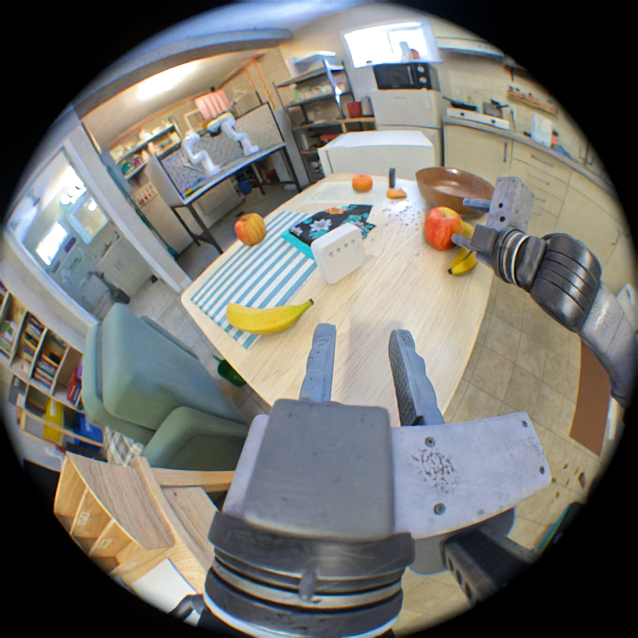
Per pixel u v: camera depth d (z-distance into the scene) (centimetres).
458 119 68.2
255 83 151.3
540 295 10.6
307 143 199.1
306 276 38.0
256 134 180.7
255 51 93.5
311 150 199.7
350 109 127.3
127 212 112.1
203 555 11.7
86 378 32.9
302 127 171.9
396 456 5.6
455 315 26.2
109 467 14.0
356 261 34.3
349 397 24.7
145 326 70.9
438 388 21.9
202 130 216.8
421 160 55.8
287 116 164.7
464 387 80.1
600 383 34.5
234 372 104.1
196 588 6.8
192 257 229.3
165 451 39.8
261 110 144.2
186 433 42.9
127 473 16.3
